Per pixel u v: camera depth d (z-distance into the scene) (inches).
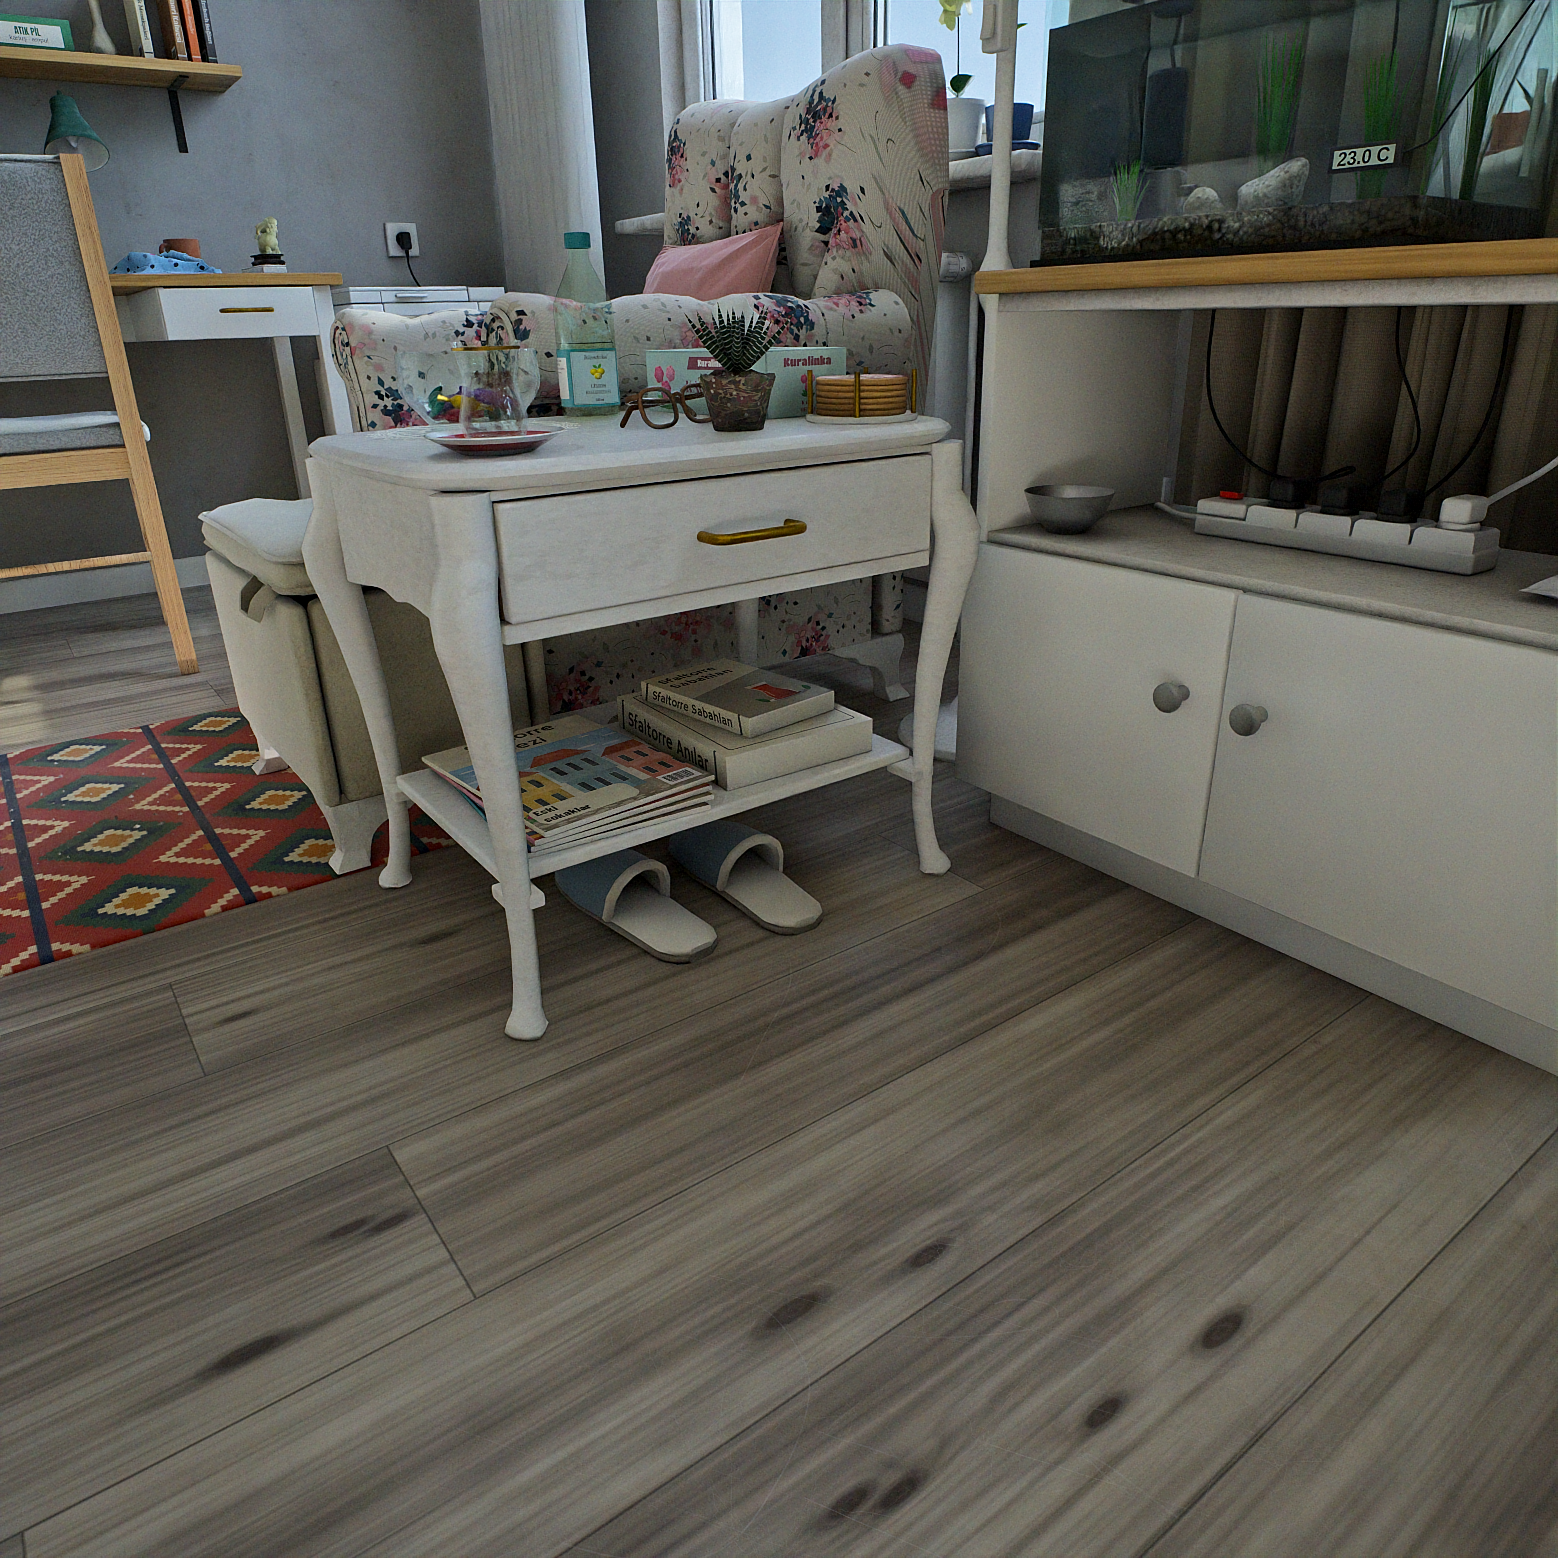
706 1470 24.68
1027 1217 31.53
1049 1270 29.74
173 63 94.35
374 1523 23.65
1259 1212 31.45
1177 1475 24.28
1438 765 34.66
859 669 81.68
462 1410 26.19
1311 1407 25.71
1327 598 37.10
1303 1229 30.81
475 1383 26.87
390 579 40.05
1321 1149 33.77
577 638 59.21
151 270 90.86
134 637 95.63
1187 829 43.21
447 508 32.48
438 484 32.86
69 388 103.78
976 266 75.67
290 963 45.19
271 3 103.80
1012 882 50.37
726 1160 34.00
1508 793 33.15
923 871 51.22
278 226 110.03
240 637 57.26
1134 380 51.86
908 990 42.44
